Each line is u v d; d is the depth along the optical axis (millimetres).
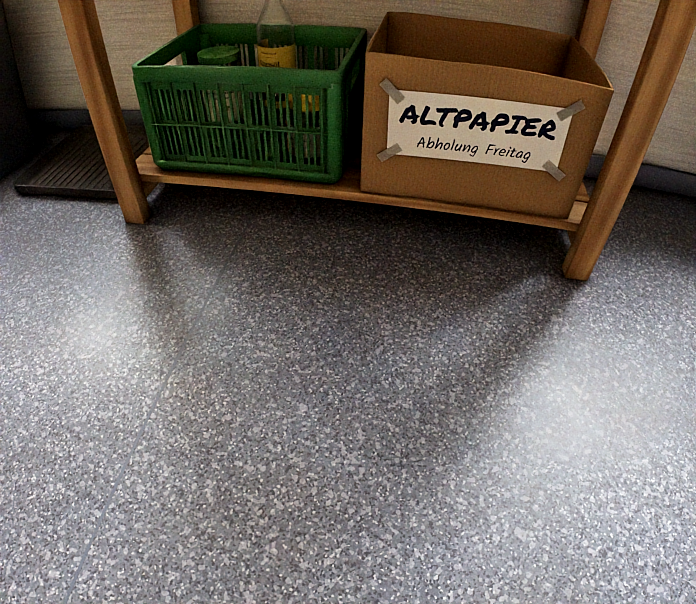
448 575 451
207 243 821
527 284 767
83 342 654
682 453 545
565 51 801
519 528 486
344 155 822
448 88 630
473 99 633
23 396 582
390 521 493
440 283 762
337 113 695
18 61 1042
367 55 617
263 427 572
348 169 835
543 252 828
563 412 593
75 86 1081
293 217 880
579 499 508
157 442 549
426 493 516
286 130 728
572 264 756
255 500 505
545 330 695
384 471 535
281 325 691
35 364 621
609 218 680
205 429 566
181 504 496
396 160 728
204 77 680
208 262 785
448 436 569
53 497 487
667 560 450
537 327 699
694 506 493
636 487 515
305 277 764
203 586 435
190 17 881
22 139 1024
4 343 645
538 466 539
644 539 469
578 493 513
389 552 469
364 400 604
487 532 484
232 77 674
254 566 453
